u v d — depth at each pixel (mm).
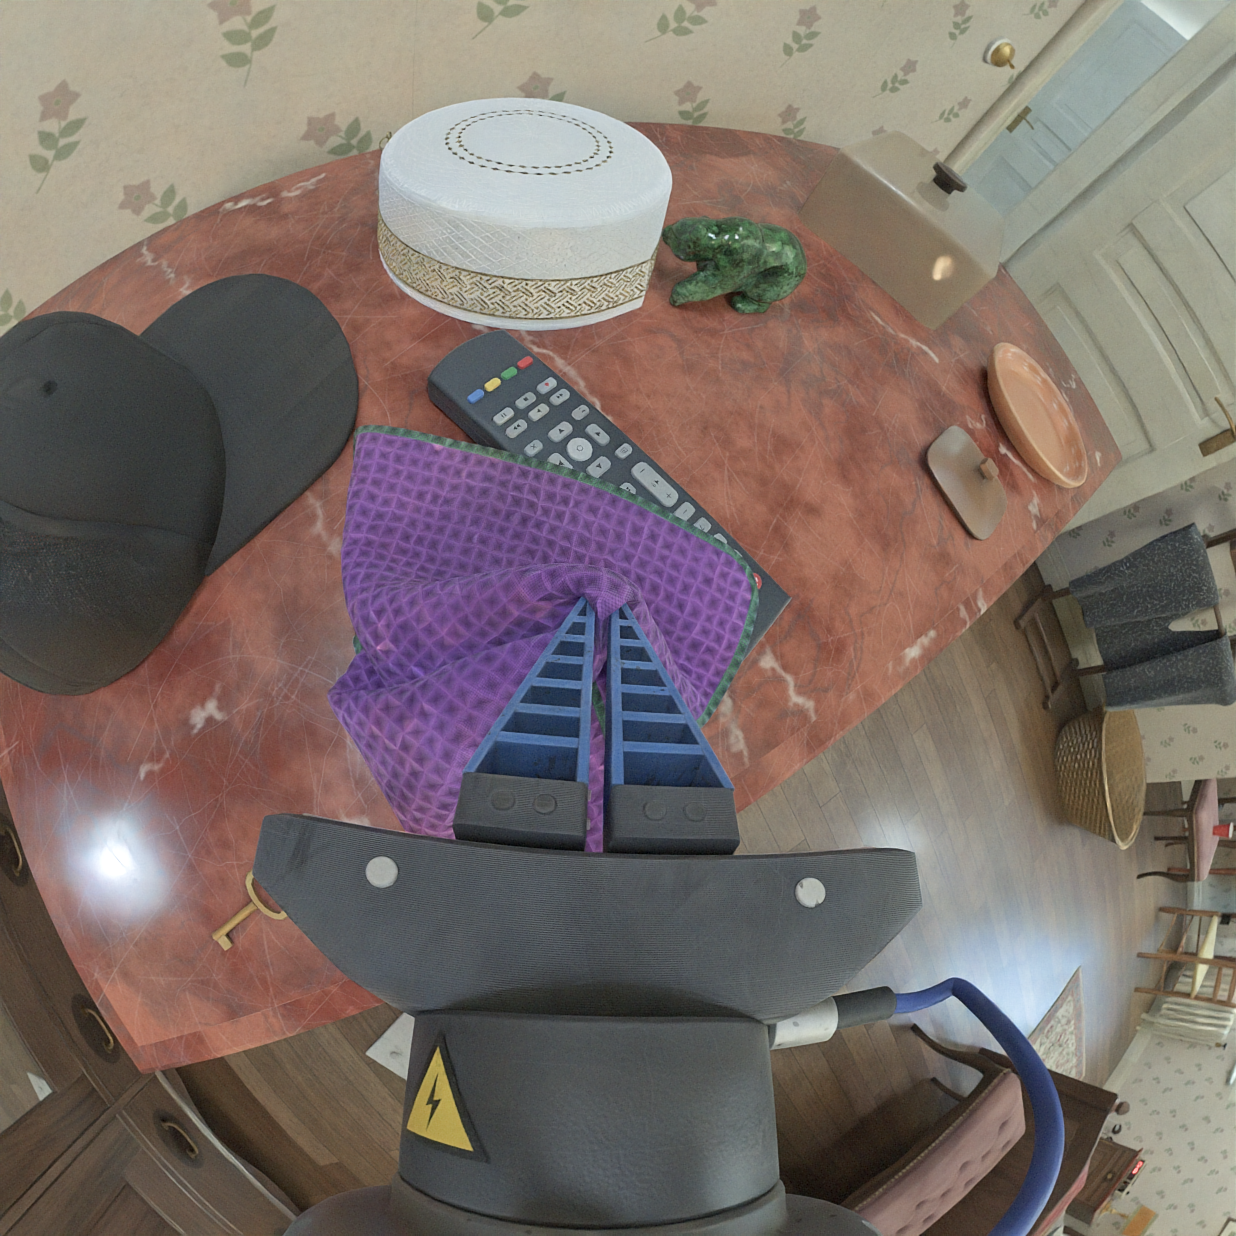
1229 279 437
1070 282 899
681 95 353
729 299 311
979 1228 463
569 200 200
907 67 326
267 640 202
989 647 1466
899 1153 1003
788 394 302
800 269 272
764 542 272
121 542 139
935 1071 1105
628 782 119
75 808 154
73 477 112
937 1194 556
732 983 67
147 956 149
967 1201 585
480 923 71
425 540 214
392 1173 720
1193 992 1059
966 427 351
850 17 252
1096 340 926
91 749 164
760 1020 66
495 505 222
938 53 294
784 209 365
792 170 396
